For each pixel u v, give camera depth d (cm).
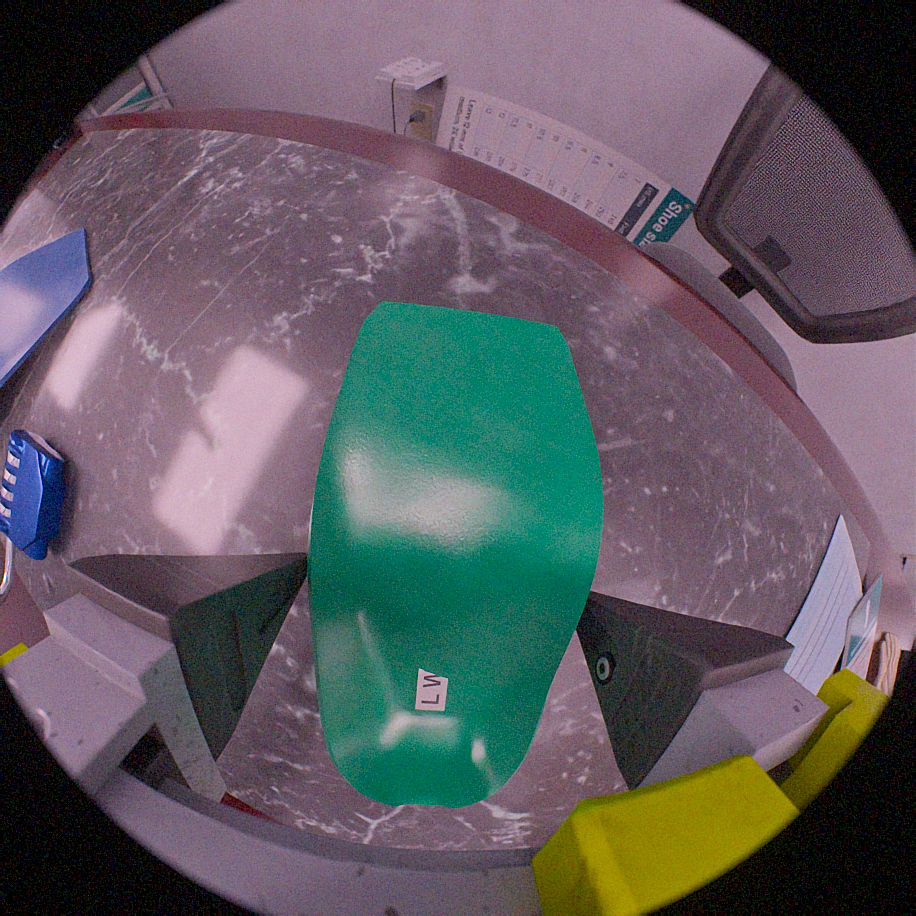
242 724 8.4
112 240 10.5
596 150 53.2
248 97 65.0
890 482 59.6
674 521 10.9
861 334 30.7
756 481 11.6
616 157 52.4
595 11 23.2
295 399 10.3
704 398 11.8
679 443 11.4
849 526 12.2
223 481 9.7
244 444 9.9
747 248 42.2
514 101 50.4
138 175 11.2
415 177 12.1
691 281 46.6
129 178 11.1
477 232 11.9
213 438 9.9
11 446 6.8
